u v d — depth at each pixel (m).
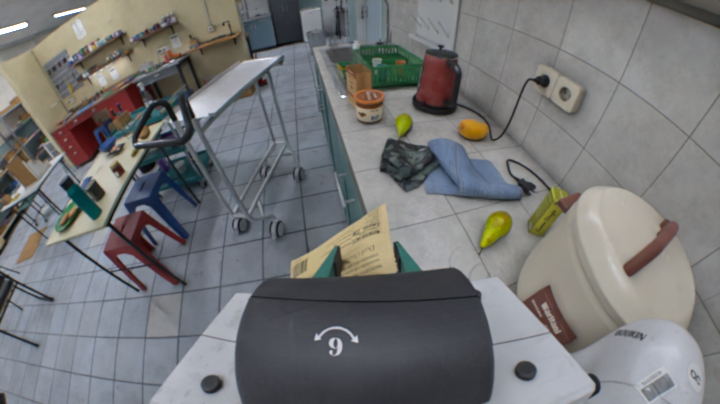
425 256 0.466
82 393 0.660
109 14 1.556
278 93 3.025
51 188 2.187
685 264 0.151
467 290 0.054
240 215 1.288
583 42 0.359
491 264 0.445
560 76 0.446
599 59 0.337
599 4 0.268
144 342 0.998
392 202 0.560
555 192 0.402
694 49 0.125
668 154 0.240
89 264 1.316
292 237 1.508
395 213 0.539
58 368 0.696
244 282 1.304
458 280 0.058
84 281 1.205
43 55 1.292
